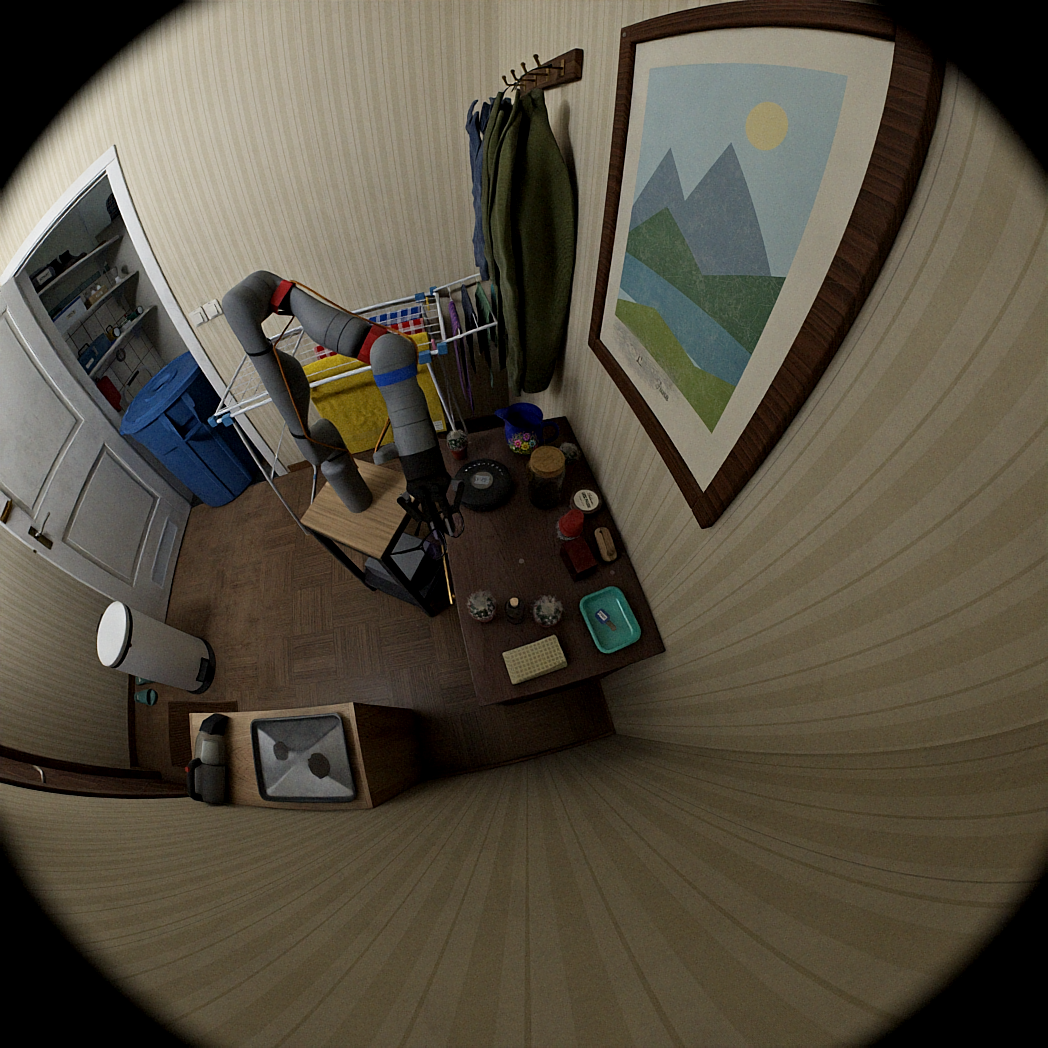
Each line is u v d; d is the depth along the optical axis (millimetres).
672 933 114
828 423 240
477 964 115
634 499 704
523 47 368
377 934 148
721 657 486
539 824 425
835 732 255
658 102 216
